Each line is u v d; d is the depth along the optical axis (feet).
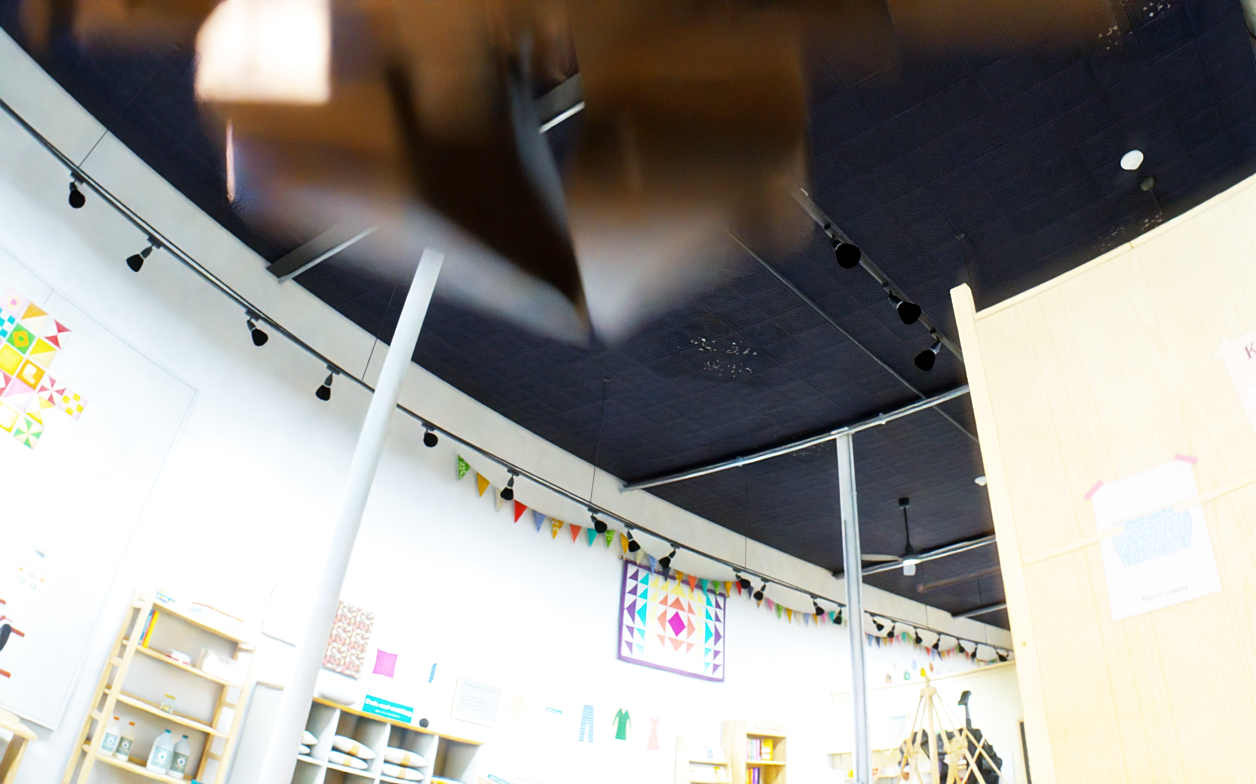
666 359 18.697
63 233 13.285
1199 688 2.781
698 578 23.250
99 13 0.359
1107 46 12.833
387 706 12.425
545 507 20.328
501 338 18.615
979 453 21.885
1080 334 5.061
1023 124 13.884
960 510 24.926
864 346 17.806
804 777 20.267
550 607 18.115
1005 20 0.337
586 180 0.297
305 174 0.302
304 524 14.318
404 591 15.177
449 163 0.350
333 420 16.659
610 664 18.233
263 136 0.309
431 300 17.879
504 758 13.840
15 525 9.134
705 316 17.514
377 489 16.457
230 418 14.437
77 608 9.140
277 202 0.305
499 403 20.743
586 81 0.329
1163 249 5.069
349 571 14.428
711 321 17.623
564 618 18.205
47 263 12.628
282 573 13.121
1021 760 18.182
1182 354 4.401
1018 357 5.270
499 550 18.129
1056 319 5.289
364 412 17.536
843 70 13.326
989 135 14.055
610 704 17.237
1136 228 15.541
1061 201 15.042
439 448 18.737
